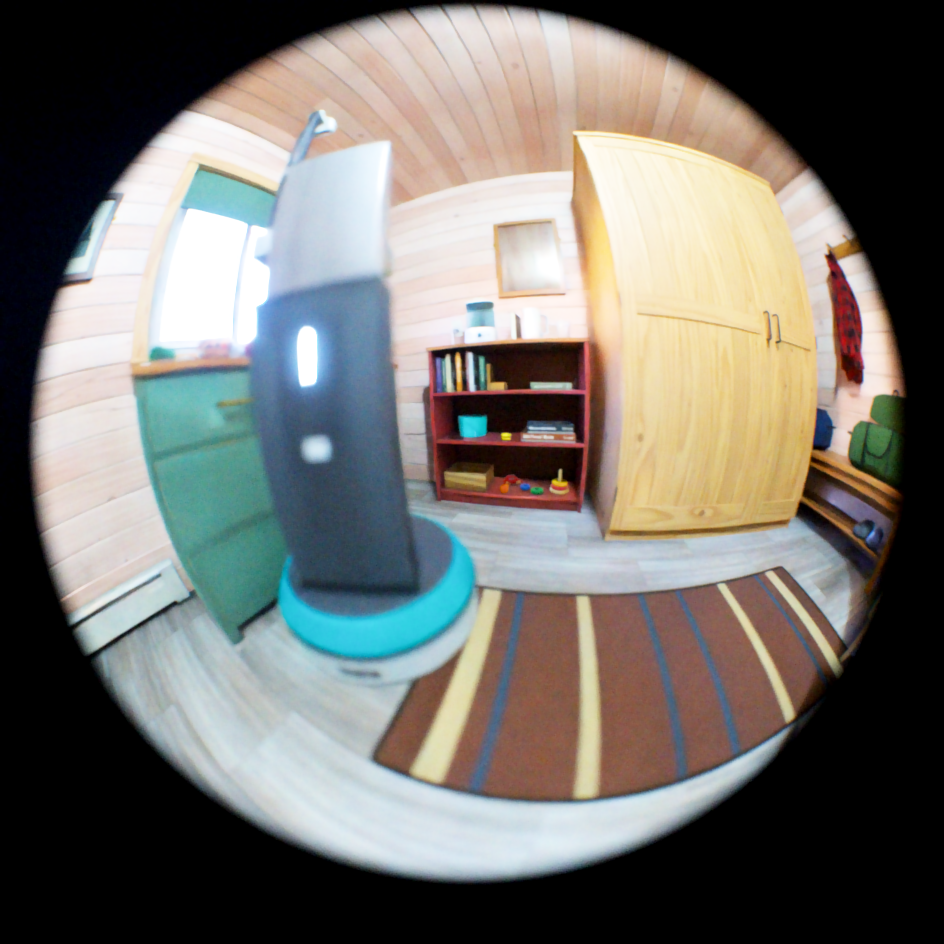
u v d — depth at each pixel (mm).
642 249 683
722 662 283
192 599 494
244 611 490
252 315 344
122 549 260
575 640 551
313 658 407
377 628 408
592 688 386
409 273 1615
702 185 427
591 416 1473
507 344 1262
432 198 1402
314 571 474
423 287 1611
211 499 454
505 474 1727
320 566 470
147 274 265
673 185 502
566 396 1488
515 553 1018
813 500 523
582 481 1270
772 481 649
